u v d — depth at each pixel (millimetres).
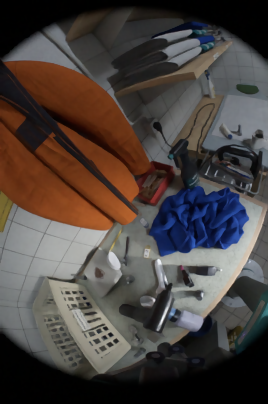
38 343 237
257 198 938
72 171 287
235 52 392
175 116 690
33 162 249
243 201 379
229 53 441
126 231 615
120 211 425
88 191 340
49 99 207
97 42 240
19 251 366
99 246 664
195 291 337
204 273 308
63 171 281
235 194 375
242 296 438
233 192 419
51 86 185
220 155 436
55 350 235
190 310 307
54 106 226
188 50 205
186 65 222
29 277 422
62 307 337
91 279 557
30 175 258
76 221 392
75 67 263
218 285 305
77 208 379
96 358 179
